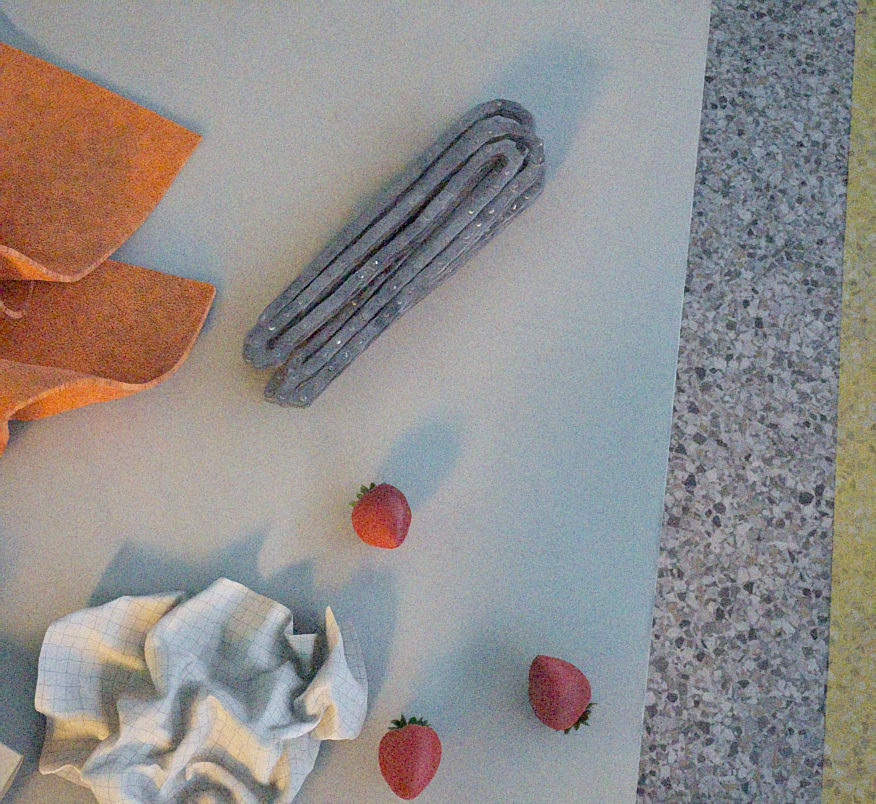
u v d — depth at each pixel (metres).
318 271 0.498
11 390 0.453
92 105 0.549
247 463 0.492
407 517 0.464
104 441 0.495
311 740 0.452
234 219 0.532
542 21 0.569
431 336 0.513
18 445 0.494
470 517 0.485
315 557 0.479
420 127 0.549
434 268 0.490
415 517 0.485
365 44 0.564
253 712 0.441
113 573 0.476
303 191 0.537
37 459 0.492
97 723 0.445
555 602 0.473
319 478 0.490
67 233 0.520
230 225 0.531
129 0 0.572
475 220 0.497
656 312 0.517
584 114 0.552
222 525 0.483
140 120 0.546
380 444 0.496
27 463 0.492
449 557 0.479
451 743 0.454
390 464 0.493
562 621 0.471
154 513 0.485
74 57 0.561
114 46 0.563
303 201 0.535
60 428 0.497
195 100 0.553
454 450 0.495
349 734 0.443
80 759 0.442
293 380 0.472
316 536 0.482
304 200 0.535
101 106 0.548
